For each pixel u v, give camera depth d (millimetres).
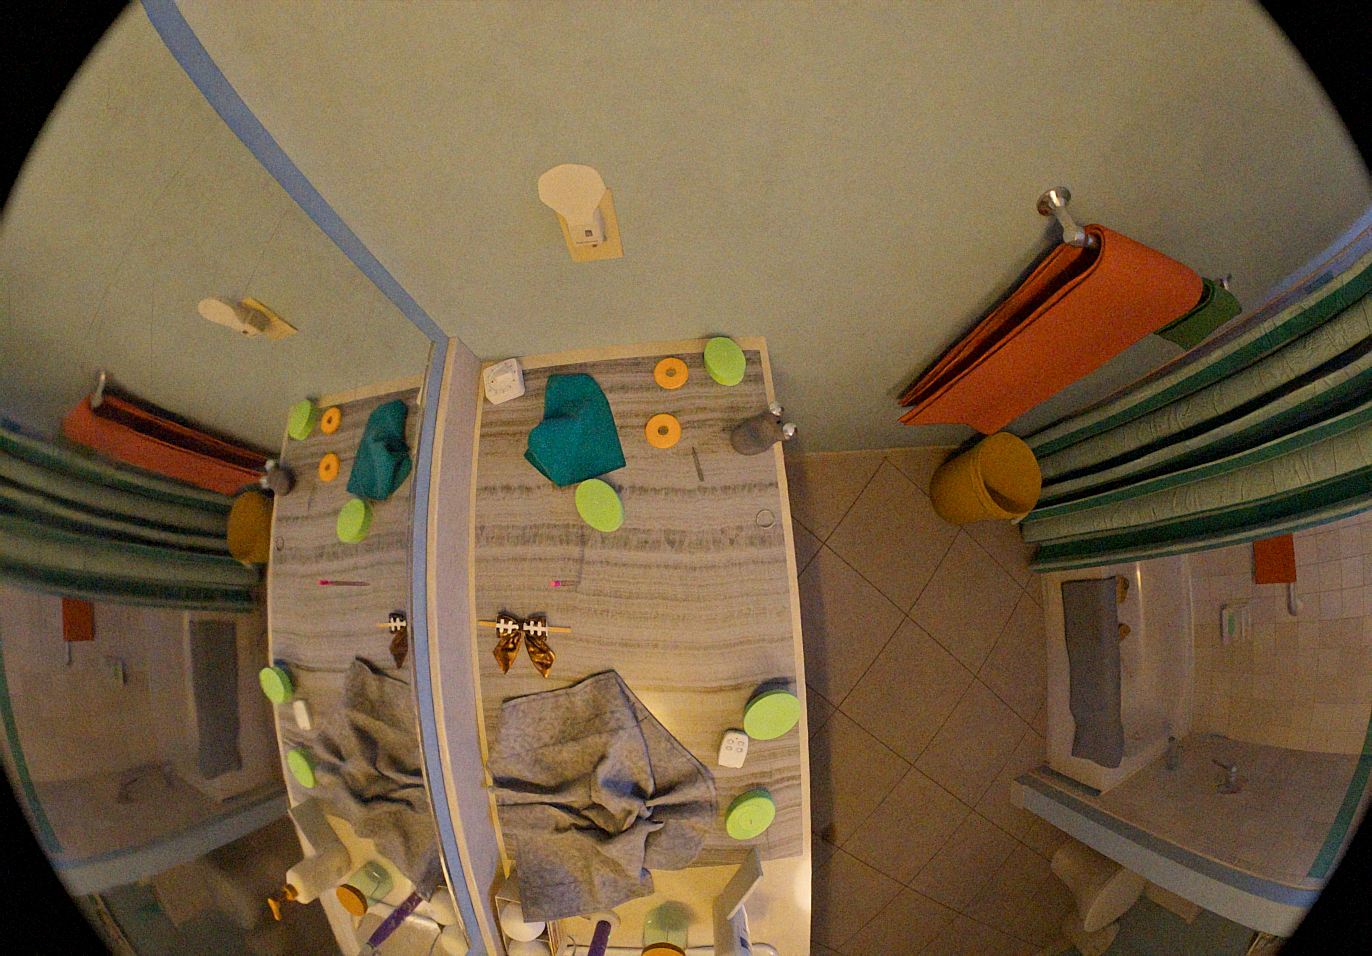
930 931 1067
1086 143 248
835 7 186
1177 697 960
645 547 626
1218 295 316
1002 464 1341
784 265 526
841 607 1430
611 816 504
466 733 517
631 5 187
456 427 605
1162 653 1104
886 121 293
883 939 1074
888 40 208
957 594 1433
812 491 1526
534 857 492
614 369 693
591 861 484
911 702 1342
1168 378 669
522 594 608
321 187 271
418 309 509
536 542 626
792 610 605
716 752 555
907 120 287
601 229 406
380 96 207
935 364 823
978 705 1328
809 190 393
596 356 699
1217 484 564
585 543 627
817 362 815
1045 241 419
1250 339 396
